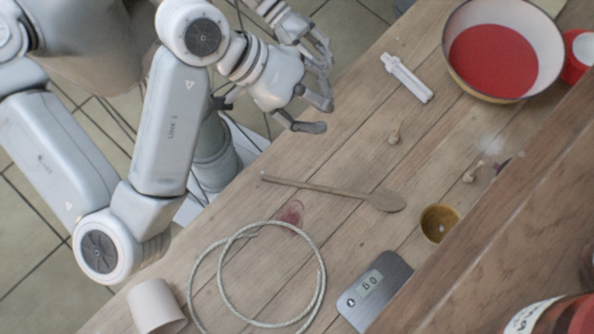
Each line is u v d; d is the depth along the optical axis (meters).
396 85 1.291
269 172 1.217
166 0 0.599
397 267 1.125
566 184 0.458
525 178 0.787
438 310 0.423
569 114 0.822
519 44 1.283
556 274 0.432
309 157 1.229
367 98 1.279
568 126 0.815
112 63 0.848
